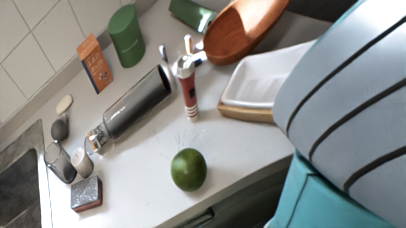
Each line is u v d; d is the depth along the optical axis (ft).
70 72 2.918
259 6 1.778
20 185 3.342
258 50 1.763
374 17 0.392
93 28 2.661
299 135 0.449
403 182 0.371
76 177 2.328
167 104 2.029
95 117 2.484
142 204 1.825
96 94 2.607
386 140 0.373
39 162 2.739
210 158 1.661
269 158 1.470
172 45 2.237
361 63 0.389
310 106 0.423
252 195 1.999
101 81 2.502
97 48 2.269
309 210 0.547
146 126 2.070
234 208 2.085
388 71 0.375
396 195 0.379
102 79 2.490
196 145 1.753
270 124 1.538
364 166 0.389
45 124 2.958
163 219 1.693
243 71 1.625
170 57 2.198
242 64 1.614
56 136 2.512
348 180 0.412
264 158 1.482
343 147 0.399
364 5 0.400
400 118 0.366
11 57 2.685
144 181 1.887
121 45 2.278
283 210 0.654
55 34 2.621
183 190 1.602
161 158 1.876
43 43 2.658
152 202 1.786
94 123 2.460
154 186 1.823
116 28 2.211
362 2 0.404
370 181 0.390
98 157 2.258
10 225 3.796
